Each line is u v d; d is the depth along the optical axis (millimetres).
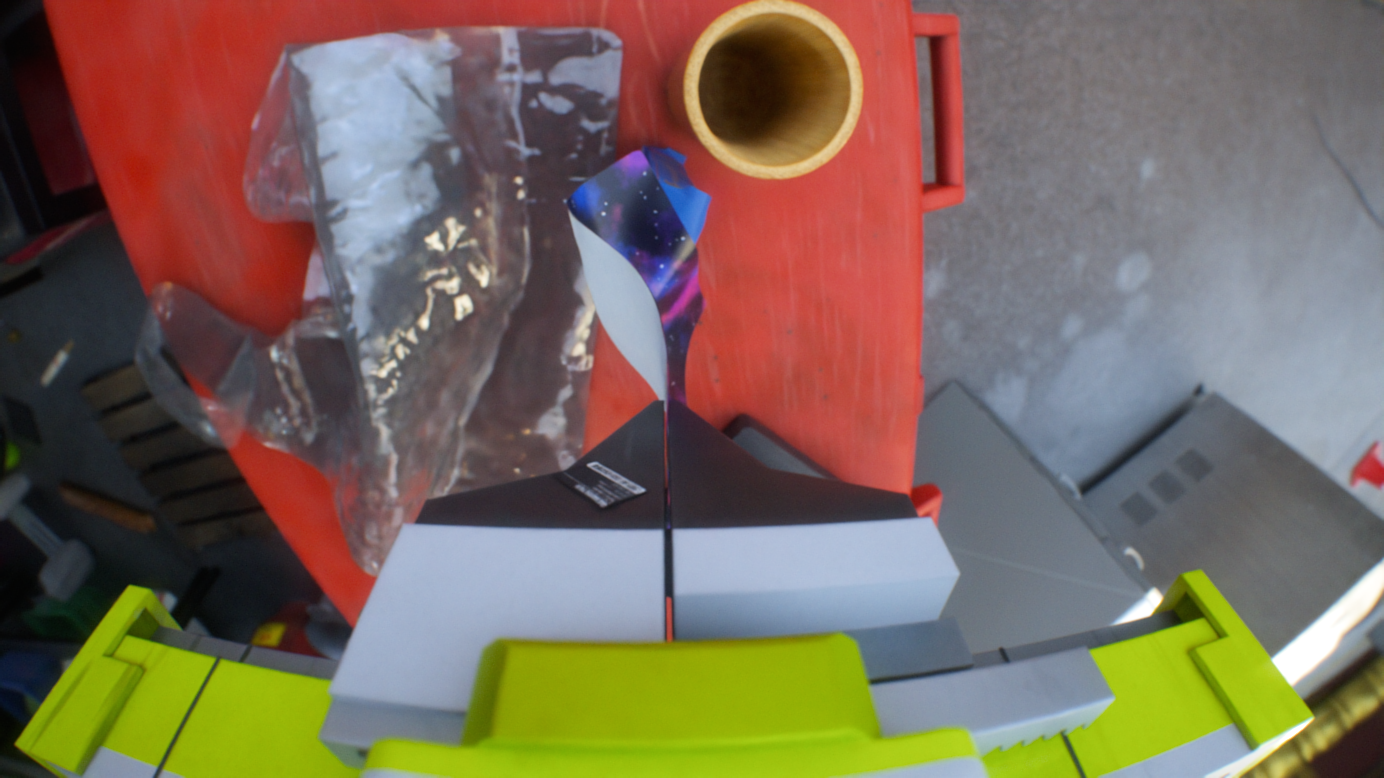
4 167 218
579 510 80
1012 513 1090
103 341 795
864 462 367
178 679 55
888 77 249
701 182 269
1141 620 72
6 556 1054
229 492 962
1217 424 1451
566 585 65
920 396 392
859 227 287
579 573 67
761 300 304
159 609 66
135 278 751
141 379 816
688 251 169
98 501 951
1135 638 64
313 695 58
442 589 63
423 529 72
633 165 158
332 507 347
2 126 212
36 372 797
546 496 83
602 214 161
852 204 281
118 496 978
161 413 856
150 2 181
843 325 315
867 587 66
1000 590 1014
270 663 65
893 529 73
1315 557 983
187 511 978
